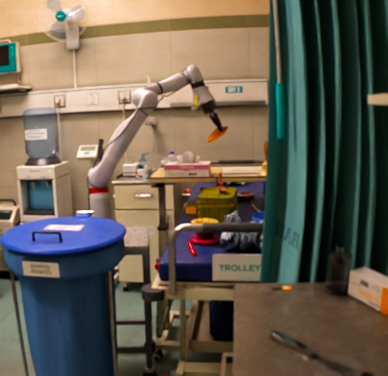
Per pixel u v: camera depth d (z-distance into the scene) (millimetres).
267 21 3090
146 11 3292
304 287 1041
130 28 3337
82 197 3654
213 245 1603
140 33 3326
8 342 2471
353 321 832
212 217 1756
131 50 3364
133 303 2987
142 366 2189
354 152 1048
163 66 3329
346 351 723
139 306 2934
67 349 1507
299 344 758
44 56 3533
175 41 3275
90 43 3428
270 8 1089
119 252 1559
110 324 1549
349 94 1050
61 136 3611
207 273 1429
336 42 986
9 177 3783
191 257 1487
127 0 3310
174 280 1412
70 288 1471
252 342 807
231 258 1369
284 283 1079
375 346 720
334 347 745
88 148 3388
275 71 1143
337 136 1022
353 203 1063
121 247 1592
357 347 730
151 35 3309
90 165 3593
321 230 1071
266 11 3084
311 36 1083
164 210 2263
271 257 1250
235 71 3210
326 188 1126
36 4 3482
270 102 1140
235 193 1842
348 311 881
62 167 3381
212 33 3201
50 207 3434
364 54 996
